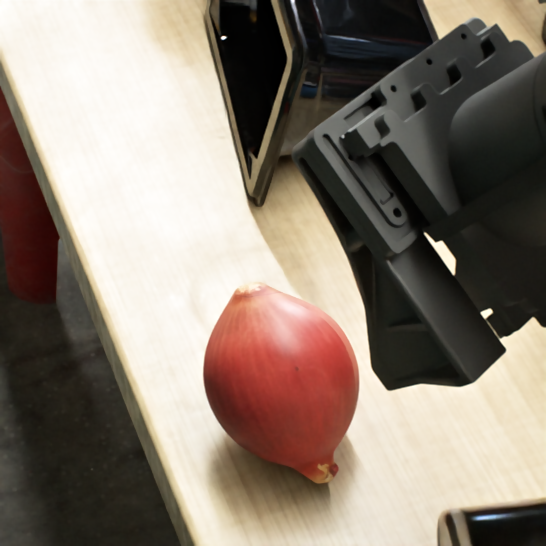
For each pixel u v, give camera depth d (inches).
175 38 35.83
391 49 31.11
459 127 19.45
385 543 26.34
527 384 28.68
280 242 31.27
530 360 29.08
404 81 19.82
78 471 63.04
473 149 19.07
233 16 35.25
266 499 26.99
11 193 65.82
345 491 27.09
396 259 19.84
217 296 30.28
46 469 63.13
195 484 27.22
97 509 61.76
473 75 20.14
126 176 32.66
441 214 19.35
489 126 18.81
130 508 61.77
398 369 22.26
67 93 34.53
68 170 32.81
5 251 68.50
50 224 66.38
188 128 33.68
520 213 18.95
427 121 19.53
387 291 21.31
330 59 30.48
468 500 26.93
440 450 27.67
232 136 33.49
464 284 23.73
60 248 71.74
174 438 27.92
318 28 30.62
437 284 20.06
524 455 27.57
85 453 63.66
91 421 64.79
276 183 32.46
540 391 28.57
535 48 35.43
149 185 32.46
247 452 27.69
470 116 19.31
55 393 65.84
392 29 31.55
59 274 70.60
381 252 19.70
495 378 28.79
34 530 61.11
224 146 33.27
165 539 60.75
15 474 62.98
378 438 27.87
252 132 32.82
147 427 28.23
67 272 70.68
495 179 18.84
